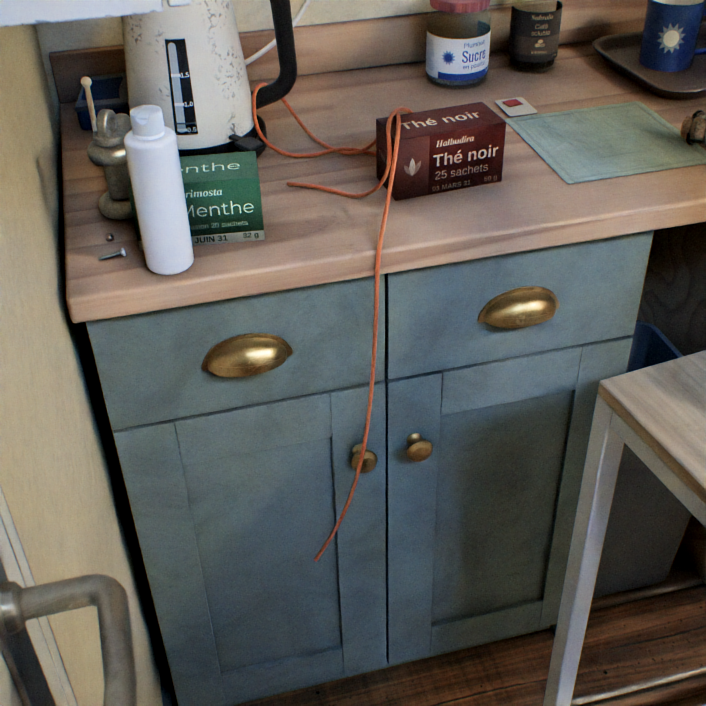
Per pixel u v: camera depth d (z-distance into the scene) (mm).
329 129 1243
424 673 1562
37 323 771
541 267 1086
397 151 1024
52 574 627
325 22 1378
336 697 1530
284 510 1226
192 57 1072
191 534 1196
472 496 1305
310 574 1315
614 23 1482
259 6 1341
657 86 1278
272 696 1534
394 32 1398
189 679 1371
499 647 1599
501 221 1035
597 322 1160
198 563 1231
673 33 1329
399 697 1527
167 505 1156
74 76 1317
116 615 441
